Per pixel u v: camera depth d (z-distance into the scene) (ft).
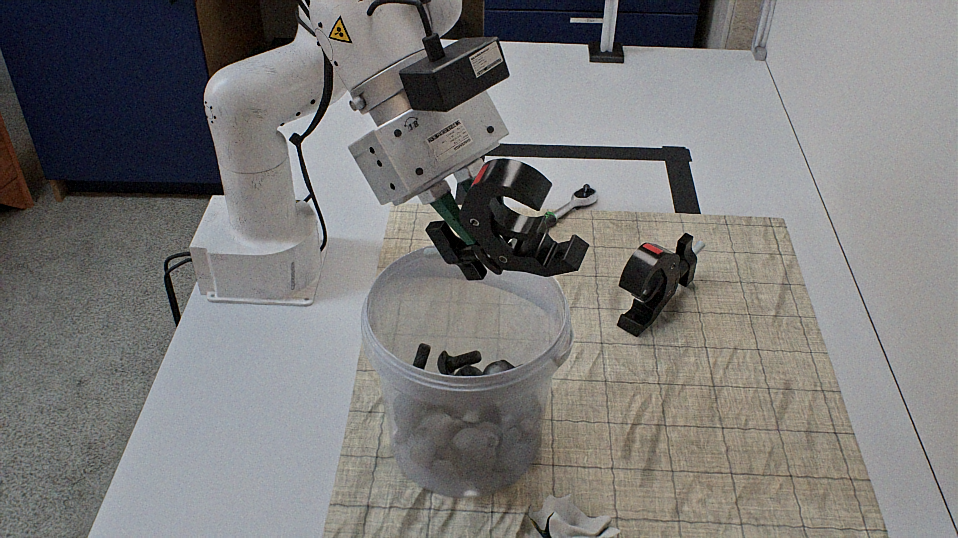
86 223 8.541
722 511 2.946
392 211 4.137
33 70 7.822
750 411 3.270
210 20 7.872
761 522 2.917
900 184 3.431
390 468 3.052
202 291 3.680
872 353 3.506
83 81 7.884
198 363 3.406
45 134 8.232
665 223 4.104
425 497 2.967
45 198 8.827
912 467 3.096
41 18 7.516
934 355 3.108
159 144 8.284
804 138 4.559
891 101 3.542
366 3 2.352
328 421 3.205
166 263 3.859
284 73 3.253
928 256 3.182
